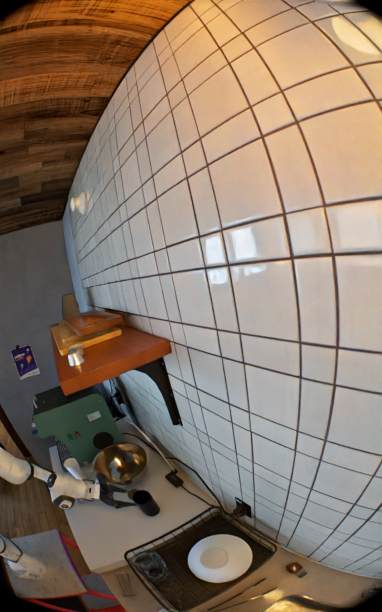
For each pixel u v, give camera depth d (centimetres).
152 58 29.9
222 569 29.3
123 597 20.3
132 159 48.7
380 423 18.7
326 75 11.6
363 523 17.9
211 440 55.6
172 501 71.9
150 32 23.2
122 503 61.5
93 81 38.3
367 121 11.7
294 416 31.0
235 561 31.7
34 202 114.2
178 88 29.1
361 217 17.3
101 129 60.8
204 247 37.8
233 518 50.8
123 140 50.0
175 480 82.4
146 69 33.2
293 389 30.3
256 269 30.7
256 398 37.3
